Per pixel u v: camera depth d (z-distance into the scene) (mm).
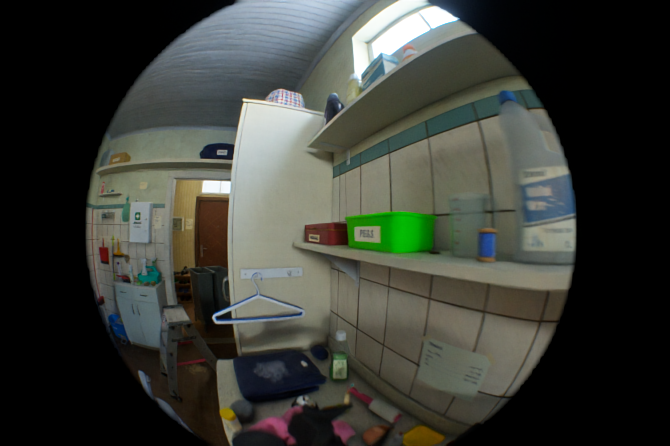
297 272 848
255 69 1226
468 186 374
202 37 638
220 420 835
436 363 403
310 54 1121
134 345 1216
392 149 590
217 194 3791
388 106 489
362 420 414
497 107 268
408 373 481
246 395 452
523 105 198
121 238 1519
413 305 506
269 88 1525
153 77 767
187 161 1759
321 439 131
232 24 632
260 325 776
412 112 505
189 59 830
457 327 375
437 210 453
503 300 283
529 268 138
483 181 339
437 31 326
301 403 462
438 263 237
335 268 903
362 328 706
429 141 463
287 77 1392
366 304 693
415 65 305
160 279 1737
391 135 592
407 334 512
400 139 557
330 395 549
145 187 1708
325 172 919
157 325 1462
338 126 629
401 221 359
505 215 296
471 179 366
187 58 805
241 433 117
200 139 2036
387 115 538
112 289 1350
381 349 602
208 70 1074
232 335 2385
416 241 378
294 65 1242
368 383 613
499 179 303
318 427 138
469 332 343
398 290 561
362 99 468
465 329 355
